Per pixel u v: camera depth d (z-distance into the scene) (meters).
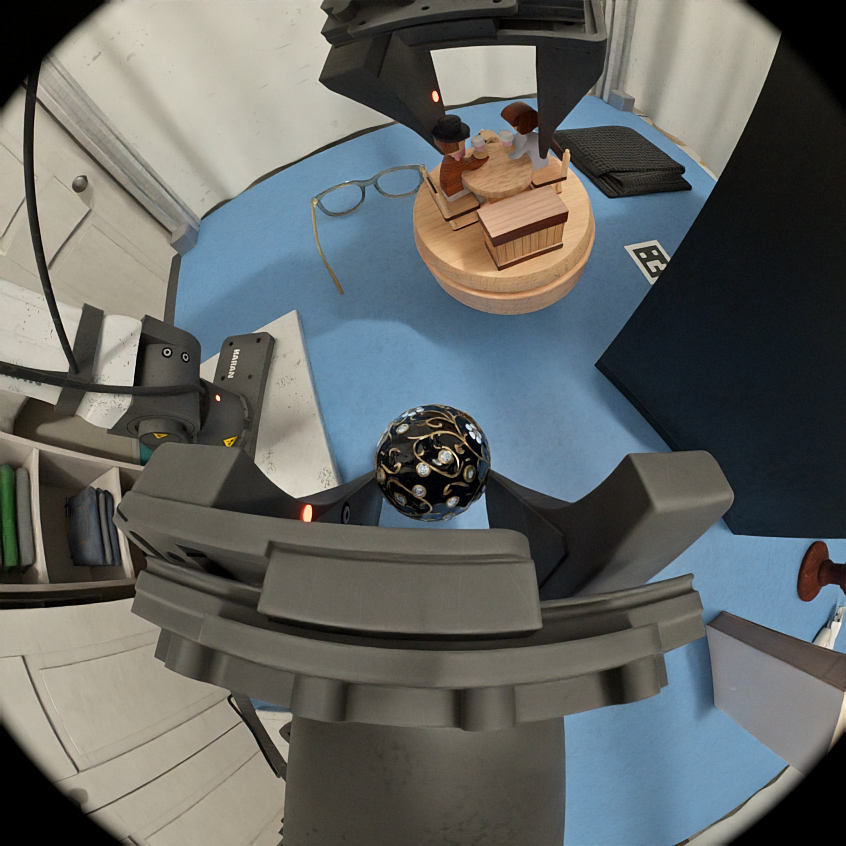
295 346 0.315
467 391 0.288
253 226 0.401
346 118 0.401
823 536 0.096
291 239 0.375
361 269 0.340
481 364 0.292
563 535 0.065
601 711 0.194
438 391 0.292
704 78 0.187
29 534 0.356
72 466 0.616
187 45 0.152
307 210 0.387
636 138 0.323
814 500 0.101
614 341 0.224
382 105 0.093
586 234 0.156
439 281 0.209
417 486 0.108
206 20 0.127
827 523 0.091
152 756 0.215
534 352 0.287
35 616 0.182
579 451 0.261
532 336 0.291
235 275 0.378
